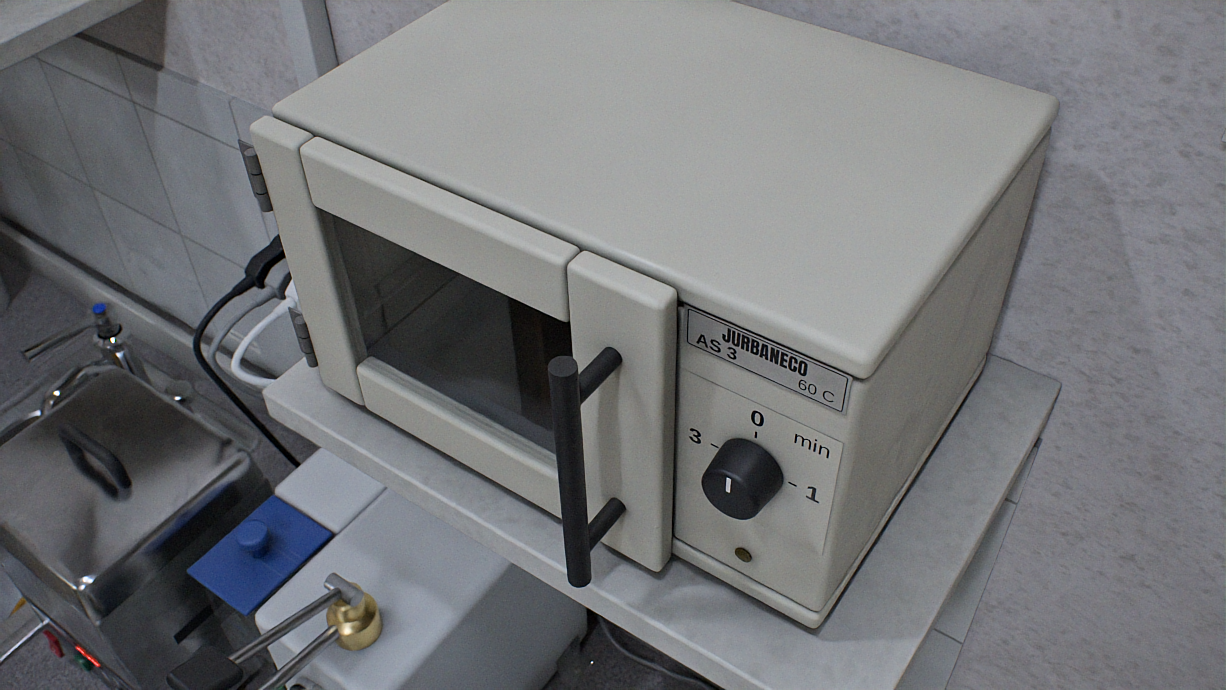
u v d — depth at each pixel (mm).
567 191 397
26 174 1211
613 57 468
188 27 841
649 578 471
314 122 437
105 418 837
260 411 1154
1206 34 412
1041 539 625
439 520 782
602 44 476
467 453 496
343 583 684
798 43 473
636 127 427
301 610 659
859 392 343
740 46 472
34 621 970
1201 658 605
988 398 542
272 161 445
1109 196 476
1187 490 544
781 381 361
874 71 454
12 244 1327
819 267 363
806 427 367
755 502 379
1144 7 420
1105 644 645
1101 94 451
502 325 560
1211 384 500
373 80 459
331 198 435
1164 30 420
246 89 844
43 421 836
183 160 960
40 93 1060
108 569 737
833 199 390
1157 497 558
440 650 721
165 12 848
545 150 417
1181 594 586
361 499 798
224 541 776
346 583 684
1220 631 585
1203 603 581
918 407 432
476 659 773
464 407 492
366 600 707
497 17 497
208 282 1084
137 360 1110
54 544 751
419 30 490
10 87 1096
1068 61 451
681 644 451
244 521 788
